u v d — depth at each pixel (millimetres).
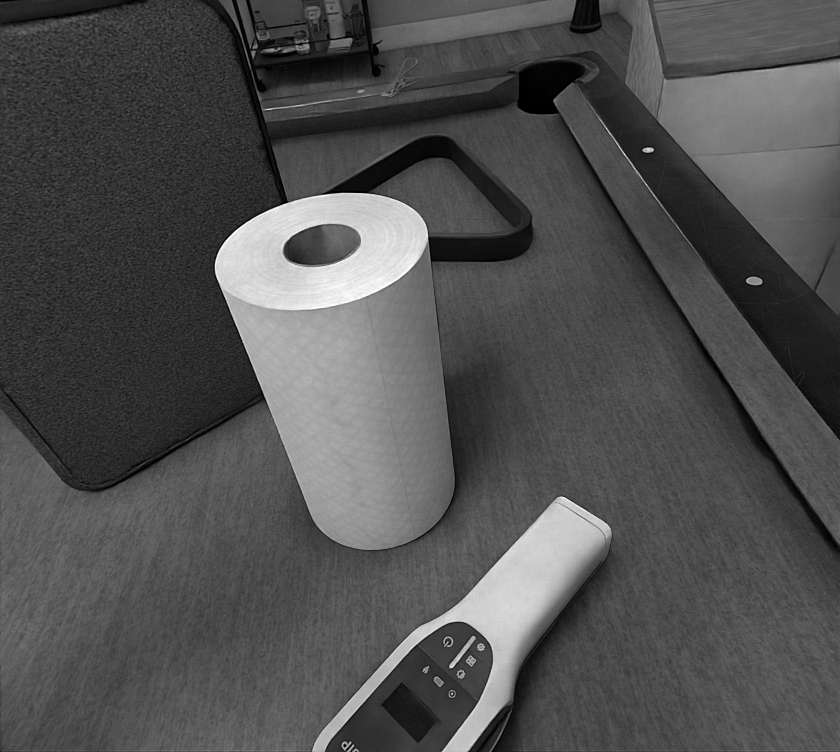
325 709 401
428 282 366
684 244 653
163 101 428
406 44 3778
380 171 907
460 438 549
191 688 421
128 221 450
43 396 473
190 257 491
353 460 405
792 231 1162
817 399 487
